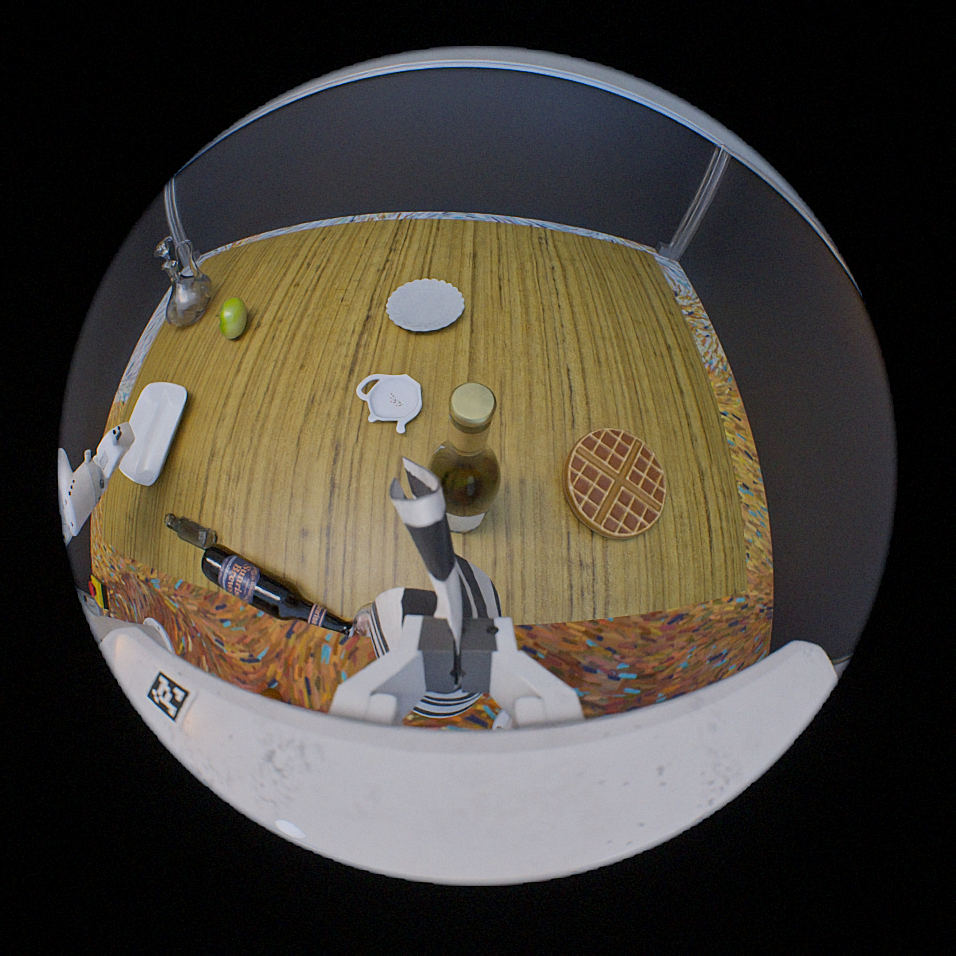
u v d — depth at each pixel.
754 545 0.511
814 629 0.307
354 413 0.533
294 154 0.480
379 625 0.137
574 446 0.504
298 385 0.544
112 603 0.323
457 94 0.383
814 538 0.382
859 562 0.216
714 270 0.649
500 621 0.091
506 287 0.663
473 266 0.682
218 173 0.393
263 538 0.450
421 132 0.508
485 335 0.609
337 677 0.394
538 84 0.326
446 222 0.748
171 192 0.278
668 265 0.791
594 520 0.467
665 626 0.453
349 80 0.224
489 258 0.697
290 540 0.454
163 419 0.482
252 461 0.489
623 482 0.493
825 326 0.307
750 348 0.578
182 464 0.472
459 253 0.697
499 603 0.211
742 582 0.483
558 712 0.057
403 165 0.609
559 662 0.428
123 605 0.338
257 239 0.715
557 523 0.499
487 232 0.740
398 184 0.668
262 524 0.457
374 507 0.485
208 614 0.393
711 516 0.524
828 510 0.350
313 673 0.390
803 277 0.324
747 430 0.604
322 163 0.547
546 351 0.609
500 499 0.505
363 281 0.644
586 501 0.475
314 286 0.634
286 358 0.562
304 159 0.512
